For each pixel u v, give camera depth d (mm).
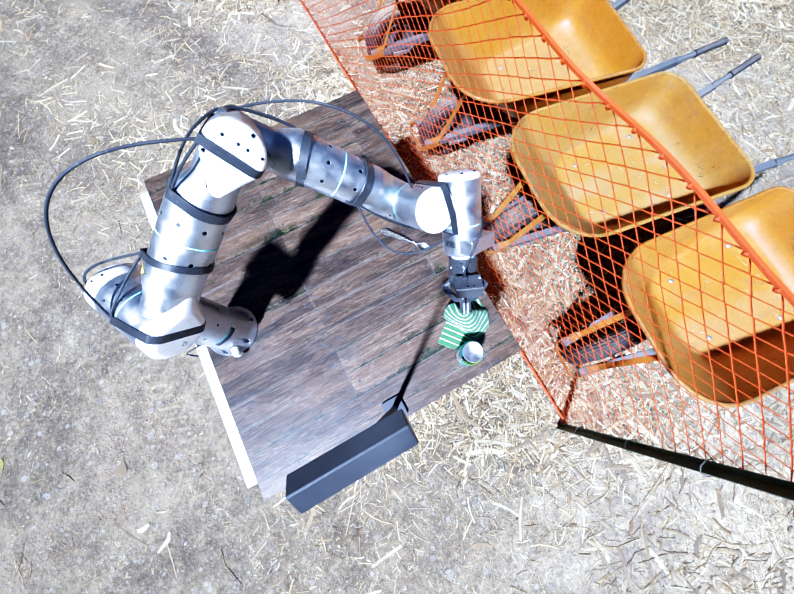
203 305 801
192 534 1499
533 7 1699
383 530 1504
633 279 1238
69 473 1566
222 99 2167
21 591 1440
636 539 1491
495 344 1022
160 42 2301
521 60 1800
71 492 1544
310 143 616
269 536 1497
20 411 1641
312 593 1439
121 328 615
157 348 623
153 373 1690
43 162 2034
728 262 1474
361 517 1518
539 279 1832
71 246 1882
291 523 1511
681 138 1569
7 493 1543
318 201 1156
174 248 564
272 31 2330
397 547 1486
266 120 2122
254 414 965
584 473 1564
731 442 1602
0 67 2238
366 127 1242
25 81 2206
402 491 1547
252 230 1126
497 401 1657
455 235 763
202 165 514
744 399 1075
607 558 1473
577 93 1546
